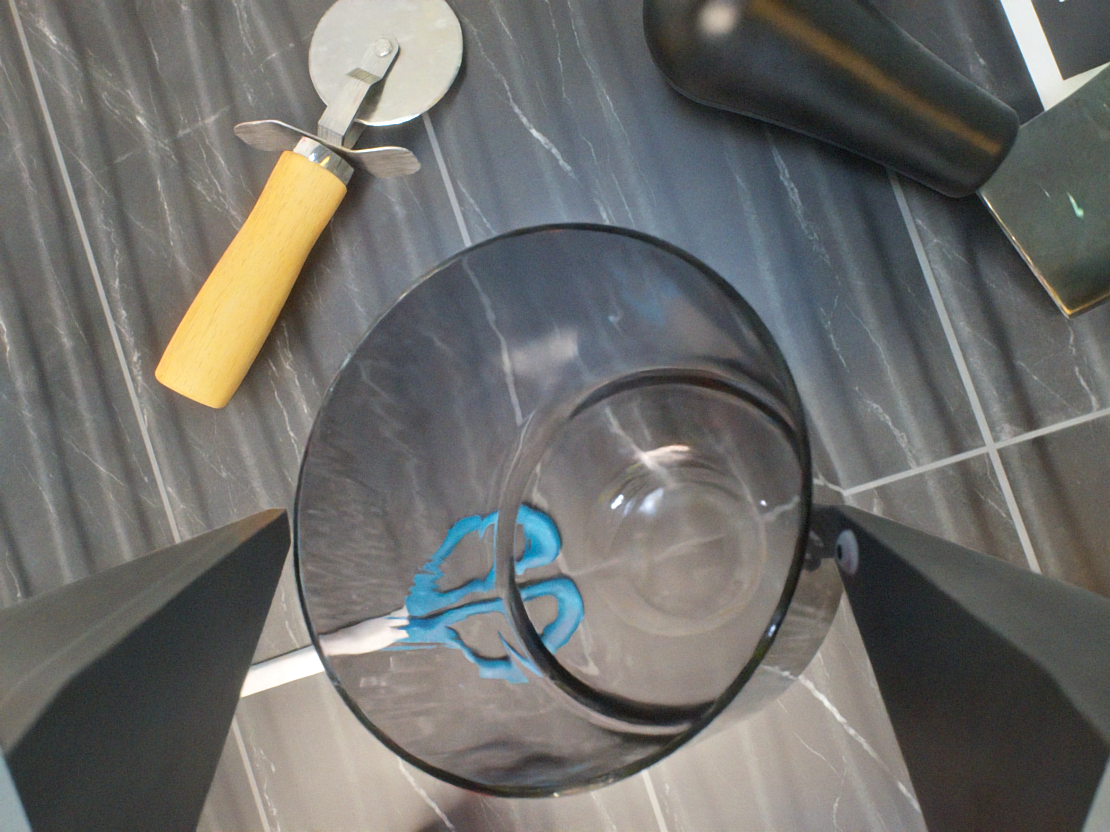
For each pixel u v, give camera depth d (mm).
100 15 356
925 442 303
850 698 307
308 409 341
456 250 331
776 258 311
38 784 63
